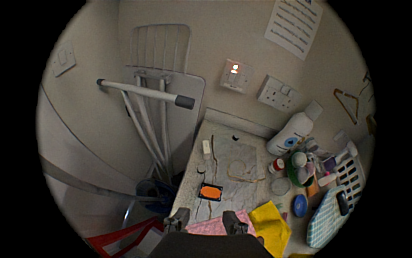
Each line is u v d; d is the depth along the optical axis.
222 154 0.335
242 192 0.253
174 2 0.151
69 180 0.051
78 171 0.197
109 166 0.365
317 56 0.150
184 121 0.427
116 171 0.423
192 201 0.219
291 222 0.170
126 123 0.488
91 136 0.255
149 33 0.226
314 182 0.272
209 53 0.258
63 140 0.113
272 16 0.134
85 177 0.234
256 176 0.295
